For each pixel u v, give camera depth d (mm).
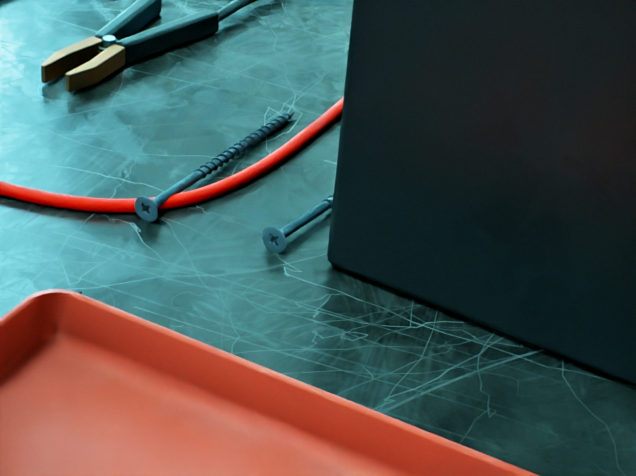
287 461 373
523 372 420
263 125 541
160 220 477
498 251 420
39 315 400
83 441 374
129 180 498
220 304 438
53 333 406
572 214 400
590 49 374
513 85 391
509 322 430
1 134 519
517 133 398
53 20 609
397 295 449
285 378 374
